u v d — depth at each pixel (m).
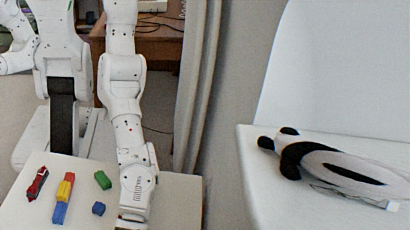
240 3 0.618
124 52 0.876
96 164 0.999
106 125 1.457
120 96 0.851
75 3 3.495
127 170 0.713
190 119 0.933
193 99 0.893
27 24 1.157
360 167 0.347
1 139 2.070
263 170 0.400
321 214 0.344
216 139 0.835
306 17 0.381
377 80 0.404
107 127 1.442
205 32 0.904
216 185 0.735
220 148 0.762
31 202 0.900
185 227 0.741
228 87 0.740
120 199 0.674
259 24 0.479
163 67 2.575
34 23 2.994
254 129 0.481
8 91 2.660
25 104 2.428
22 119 2.247
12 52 1.153
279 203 0.353
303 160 0.373
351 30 0.380
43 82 1.200
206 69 0.833
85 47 1.081
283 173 0.380
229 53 0.749
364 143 0.435
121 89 0.861
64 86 1.170
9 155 1.915
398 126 0.430
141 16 1.663
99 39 1.497
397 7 0.367
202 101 0.886
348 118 0.435
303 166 0.374
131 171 0.708
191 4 0.960
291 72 0.421
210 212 0.738
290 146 0.390
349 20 0.376
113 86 0.865
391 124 0.430
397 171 0.348
